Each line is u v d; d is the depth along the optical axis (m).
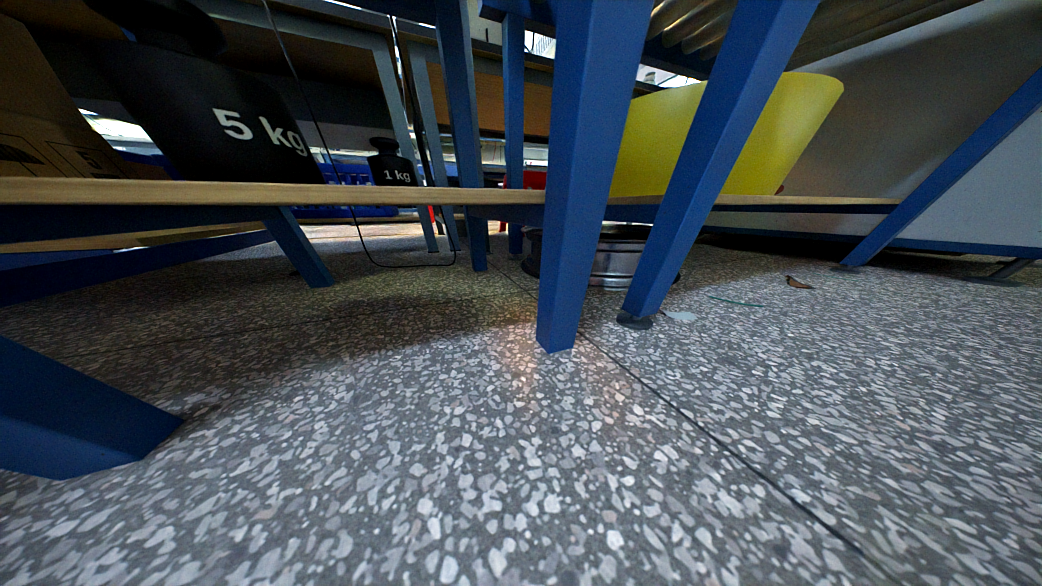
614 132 0.150
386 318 0.377
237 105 0.167
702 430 0.188
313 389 0.231
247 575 0.115
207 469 0.161
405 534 0.129
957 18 0.477
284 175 0.199
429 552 0.122
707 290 0.497
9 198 0.106
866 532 0.129
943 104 0.509
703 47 0.580
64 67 0.539
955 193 0.521
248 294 0.482
